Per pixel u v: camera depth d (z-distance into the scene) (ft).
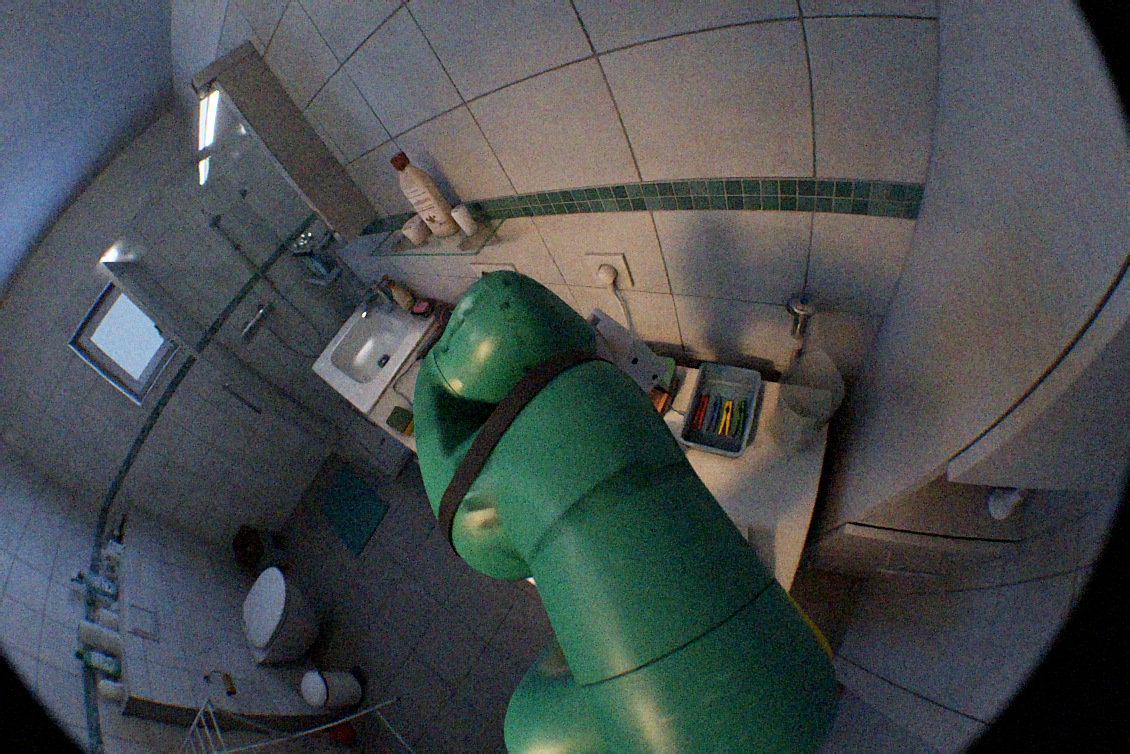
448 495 0.469
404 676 3.363
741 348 2.203
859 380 1.622
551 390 0.476
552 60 1.350
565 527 0.334
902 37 0.523
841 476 1.504
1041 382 0.199
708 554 0.264
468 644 3.567
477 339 0.648
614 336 0.924
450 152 2.154
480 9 1.264
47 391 2.549
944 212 0.655
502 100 1.654
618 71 1.256
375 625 4.148
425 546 4.996
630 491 0.336
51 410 2.579
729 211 1.504
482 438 0.480
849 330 1.538
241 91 2.069
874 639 1.253
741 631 0.190
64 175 2.197
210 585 3.786
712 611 0.214
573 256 2.397
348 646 3.935
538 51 1.340
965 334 0.524
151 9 1.647
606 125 1.501
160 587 2.709
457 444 0.576
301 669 3.399
